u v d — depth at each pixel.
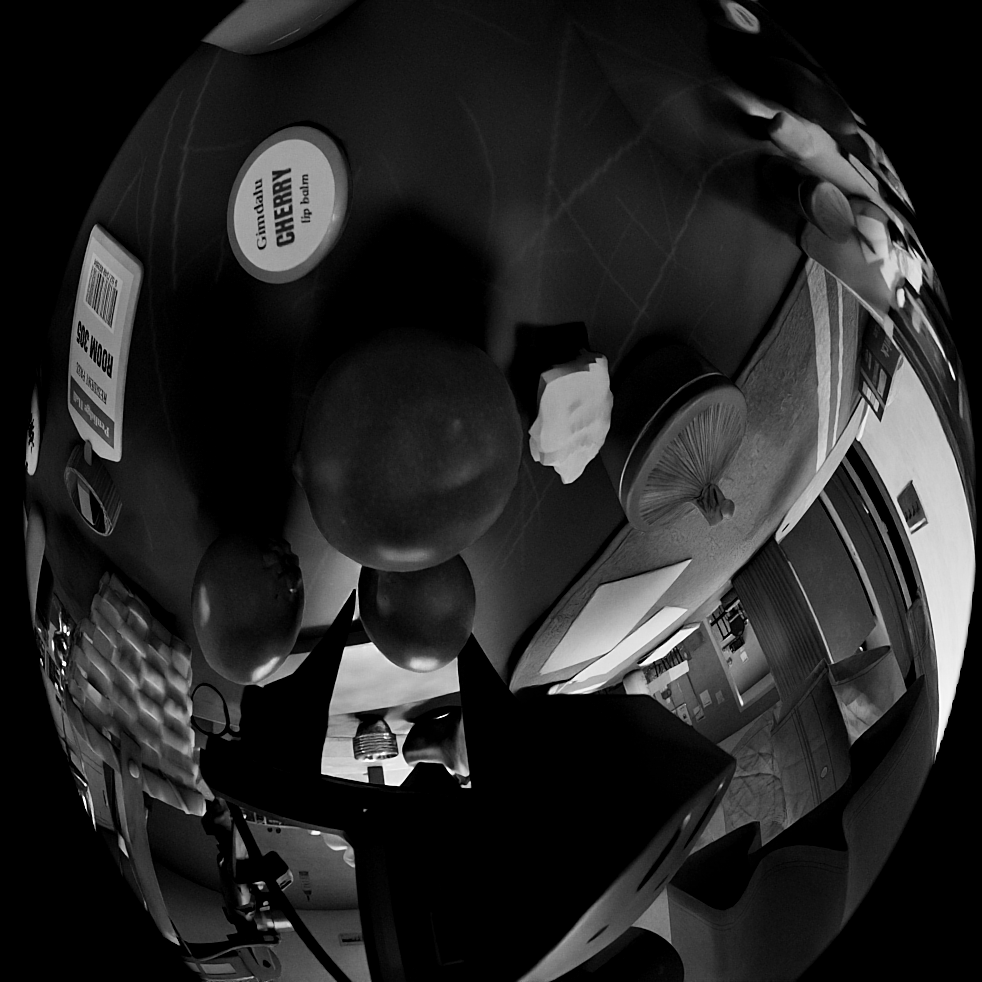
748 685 7.502
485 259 0.090
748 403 0.176
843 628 1.020
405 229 0.077
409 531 0.069
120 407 0.052
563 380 0.101
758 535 0.420
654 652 0.700
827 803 0.088
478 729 0.144
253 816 2.267
